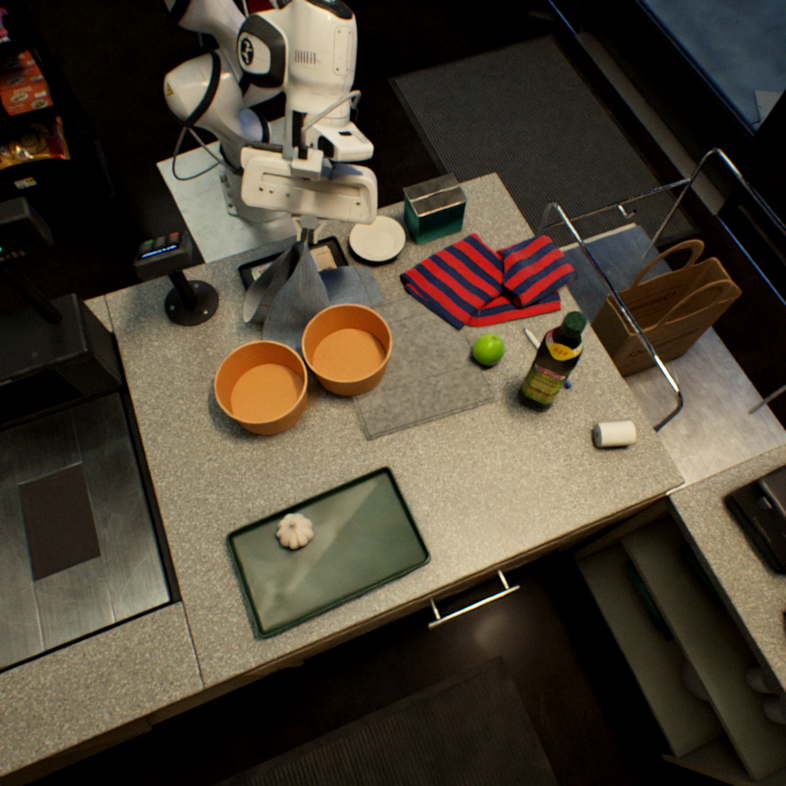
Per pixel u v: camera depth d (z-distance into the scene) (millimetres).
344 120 825
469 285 1131
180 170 1519
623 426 999
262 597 919
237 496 986
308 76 774
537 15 2738
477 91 2565
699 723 1517
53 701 864
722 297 1218
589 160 2416
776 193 2058
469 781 1560
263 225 1452
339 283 1122
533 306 1130
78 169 2159
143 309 1126
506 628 1714
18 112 1983
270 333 1072
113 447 1019
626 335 1218
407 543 953
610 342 1291
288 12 766
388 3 2798
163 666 884
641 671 1563
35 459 1009
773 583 997
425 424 1039
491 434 1033
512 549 956
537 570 1779
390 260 1176
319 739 1598
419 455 1017
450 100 2542
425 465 1010
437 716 1619
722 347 1502
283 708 1628
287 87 807
